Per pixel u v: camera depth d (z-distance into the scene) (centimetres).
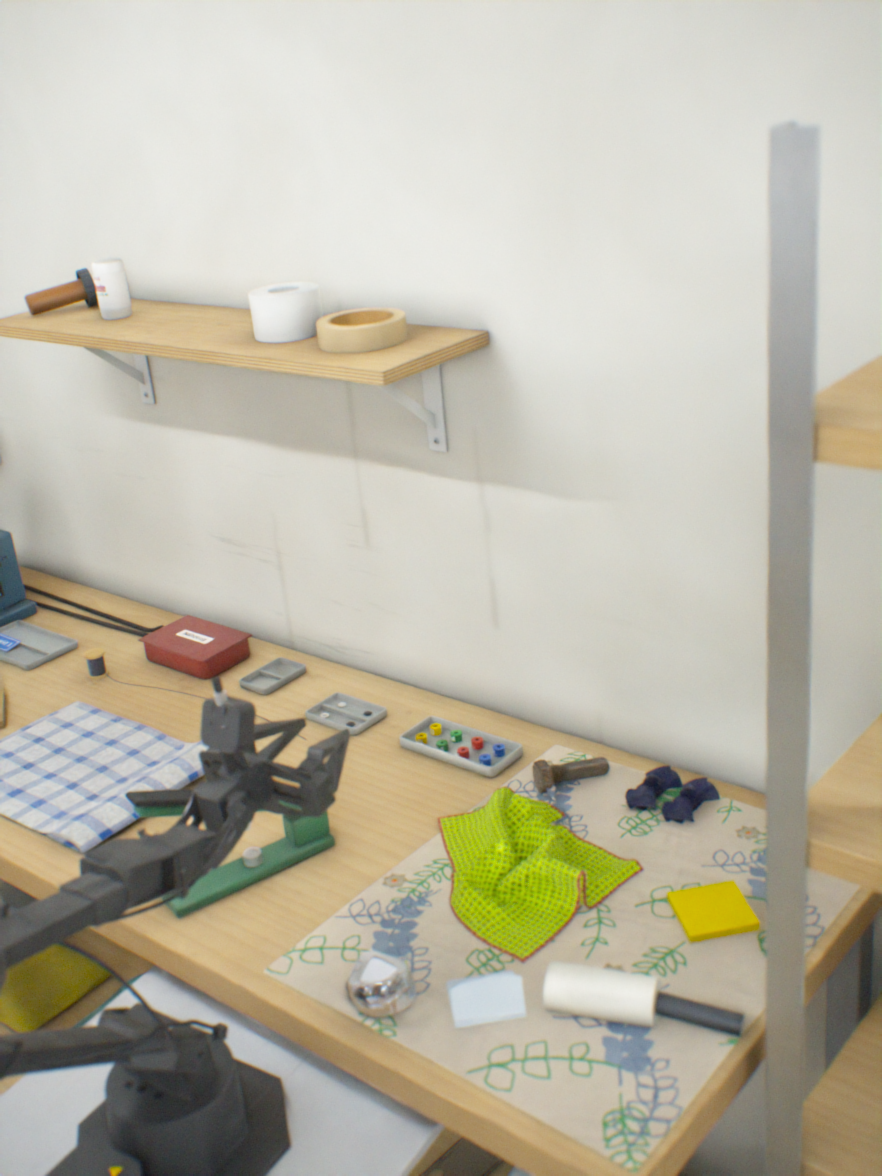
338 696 195.6
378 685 198.9
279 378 193.5
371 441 186.1
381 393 181.5
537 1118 119.7
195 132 186.0
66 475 238.4
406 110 161.6
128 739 189.2
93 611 233.0
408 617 194.5
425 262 168.3
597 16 141.3
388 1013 131.2
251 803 131.2
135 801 144.9
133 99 191.6
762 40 131.1
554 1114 119.9
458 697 194.0
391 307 174.7
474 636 187.3
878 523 142.0
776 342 94.3
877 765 117.8
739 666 160.3
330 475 194.1
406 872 155.4
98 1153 124.3
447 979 137.7
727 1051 125.0
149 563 231.9
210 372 202.8
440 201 163.3
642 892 147.9
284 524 204.8
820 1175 122.0
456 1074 125.6
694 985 133.5
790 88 131.1
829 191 132.4
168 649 208.2
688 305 146.9
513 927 144.0
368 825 165.2
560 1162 115.5
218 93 180.5
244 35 173.7
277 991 138.6
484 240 161.3
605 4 140.2
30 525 252.6
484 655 187.4
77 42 194.7
